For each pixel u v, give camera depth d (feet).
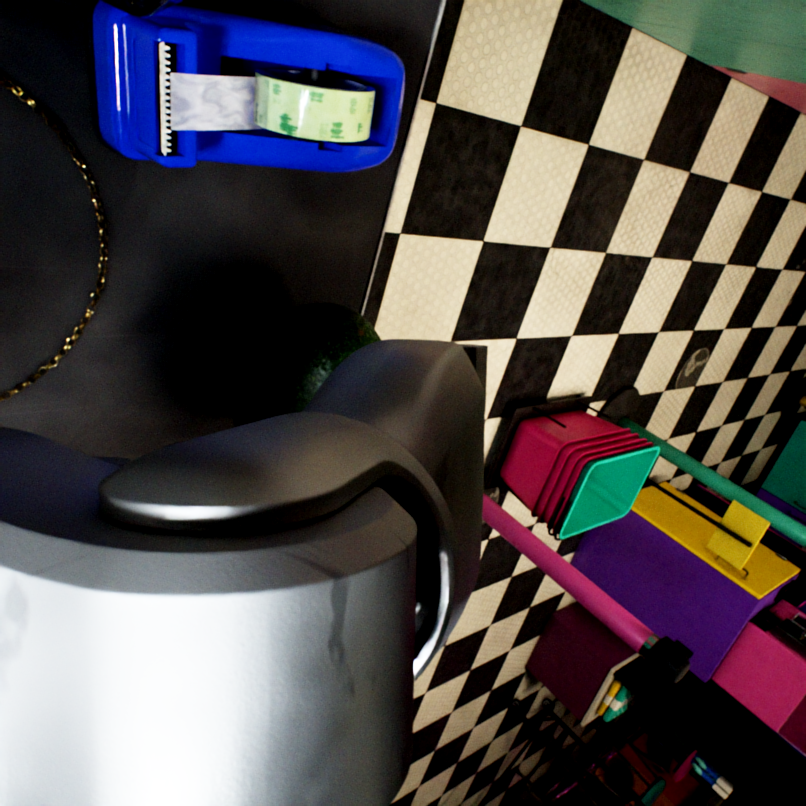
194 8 0.814
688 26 4.701
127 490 0.296
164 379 1.128
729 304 10.043
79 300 0.977
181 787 0.258
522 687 13.013
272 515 0.290
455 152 5.394
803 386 14.172
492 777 14.818
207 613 0.251
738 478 14.918
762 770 10.039
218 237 1.060
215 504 0.283
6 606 0.271
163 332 1.084
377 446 0.407
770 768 10.115
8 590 0.270
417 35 1.097
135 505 0.287
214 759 0.258
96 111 0.849
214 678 0.254
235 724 0.258
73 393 1.042
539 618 11.721
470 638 10.344
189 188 0.994
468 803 14.687
